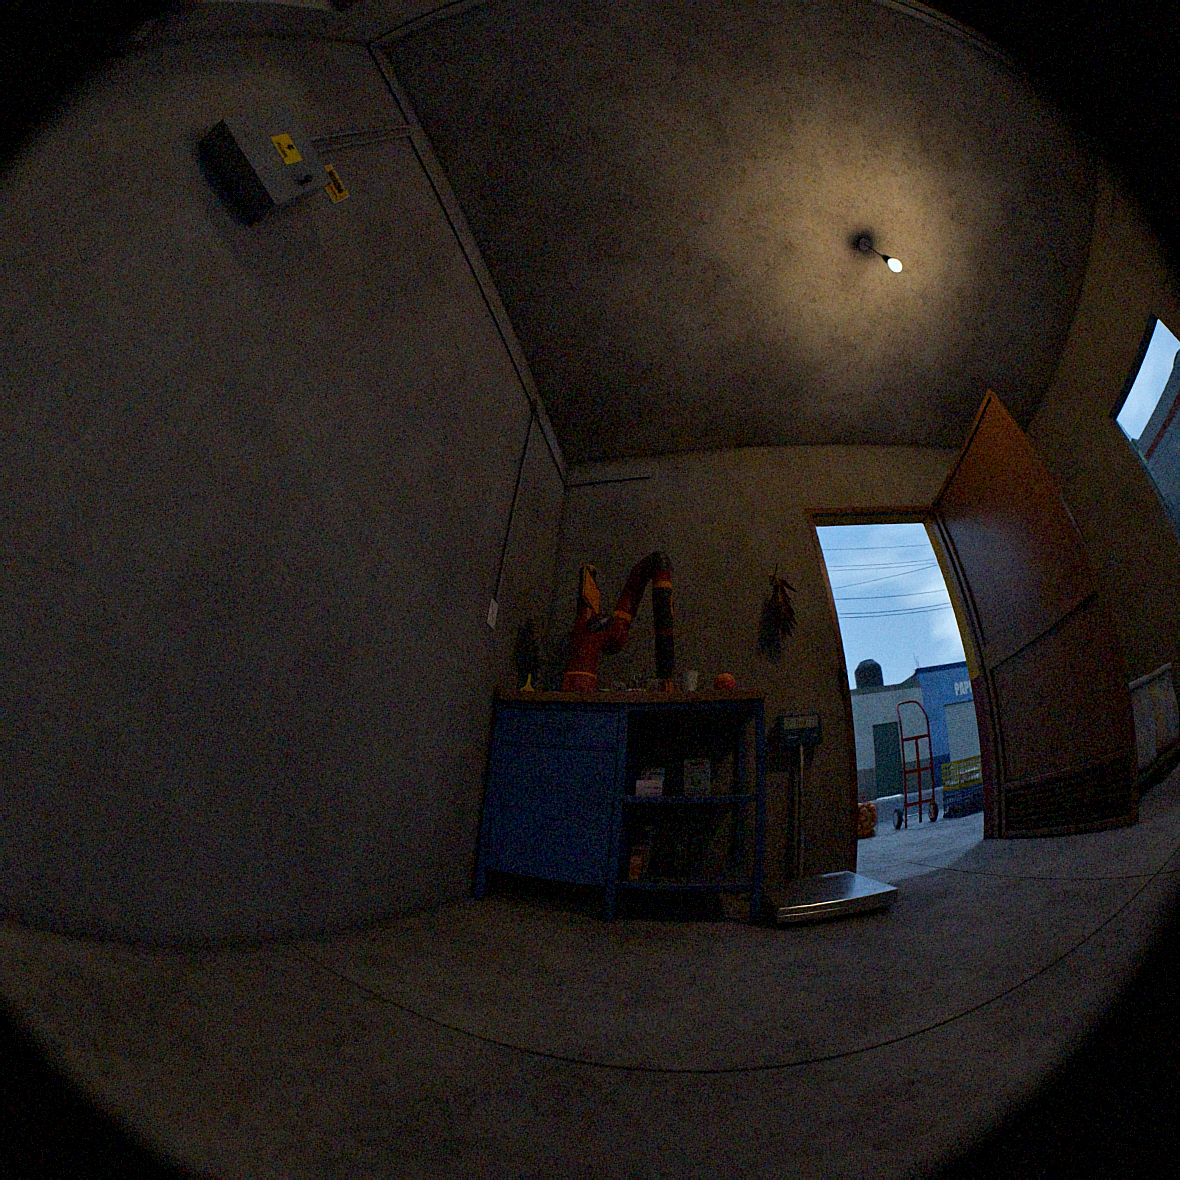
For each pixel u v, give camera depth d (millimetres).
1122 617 752
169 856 369
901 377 1779
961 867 853
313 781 740
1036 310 847
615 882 1171
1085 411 874
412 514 1189
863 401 2035
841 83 443
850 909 810
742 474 2512
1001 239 665
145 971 182
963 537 1606
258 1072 136
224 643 582
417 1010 430
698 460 2673
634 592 1948
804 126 745
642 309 1859
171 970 227
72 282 172
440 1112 182
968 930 390
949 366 1554
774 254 1411
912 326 1456
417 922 886
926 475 2061
